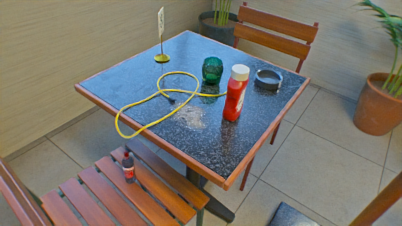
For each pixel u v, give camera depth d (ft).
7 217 4.157
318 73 7.527
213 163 2.192
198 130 2.473
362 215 2.626
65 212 2.760
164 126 2.480
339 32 6.665
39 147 5.234
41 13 4.410
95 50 5.608
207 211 4.470
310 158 5.544
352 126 6.428
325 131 6.218
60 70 5.145
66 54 5.100
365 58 6.611
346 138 6.090
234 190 4.821
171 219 2.788
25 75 4.641
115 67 3.185
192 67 3.313
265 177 5.091
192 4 7.659
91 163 5.035
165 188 3.065
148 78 3.059
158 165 3.306
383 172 5.407
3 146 4.892
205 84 3.051
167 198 2.970
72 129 5.666
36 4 4.291
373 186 5.122
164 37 7.286
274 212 4.547
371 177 5.285
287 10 7.161
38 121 5.243
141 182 3.105
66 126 5.720
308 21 6.978
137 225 2.712
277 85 3.033
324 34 6.902
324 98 7.235
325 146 5.844
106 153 5.244
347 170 5.373
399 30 5.508
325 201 4.787
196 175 4.159
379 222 4.562
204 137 2.410
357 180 5.201
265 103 2.863
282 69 3.442
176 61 3.395
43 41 4.636
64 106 5.589
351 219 4.560
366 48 6.487
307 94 7.319
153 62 3.336
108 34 5.701
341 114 6.754
